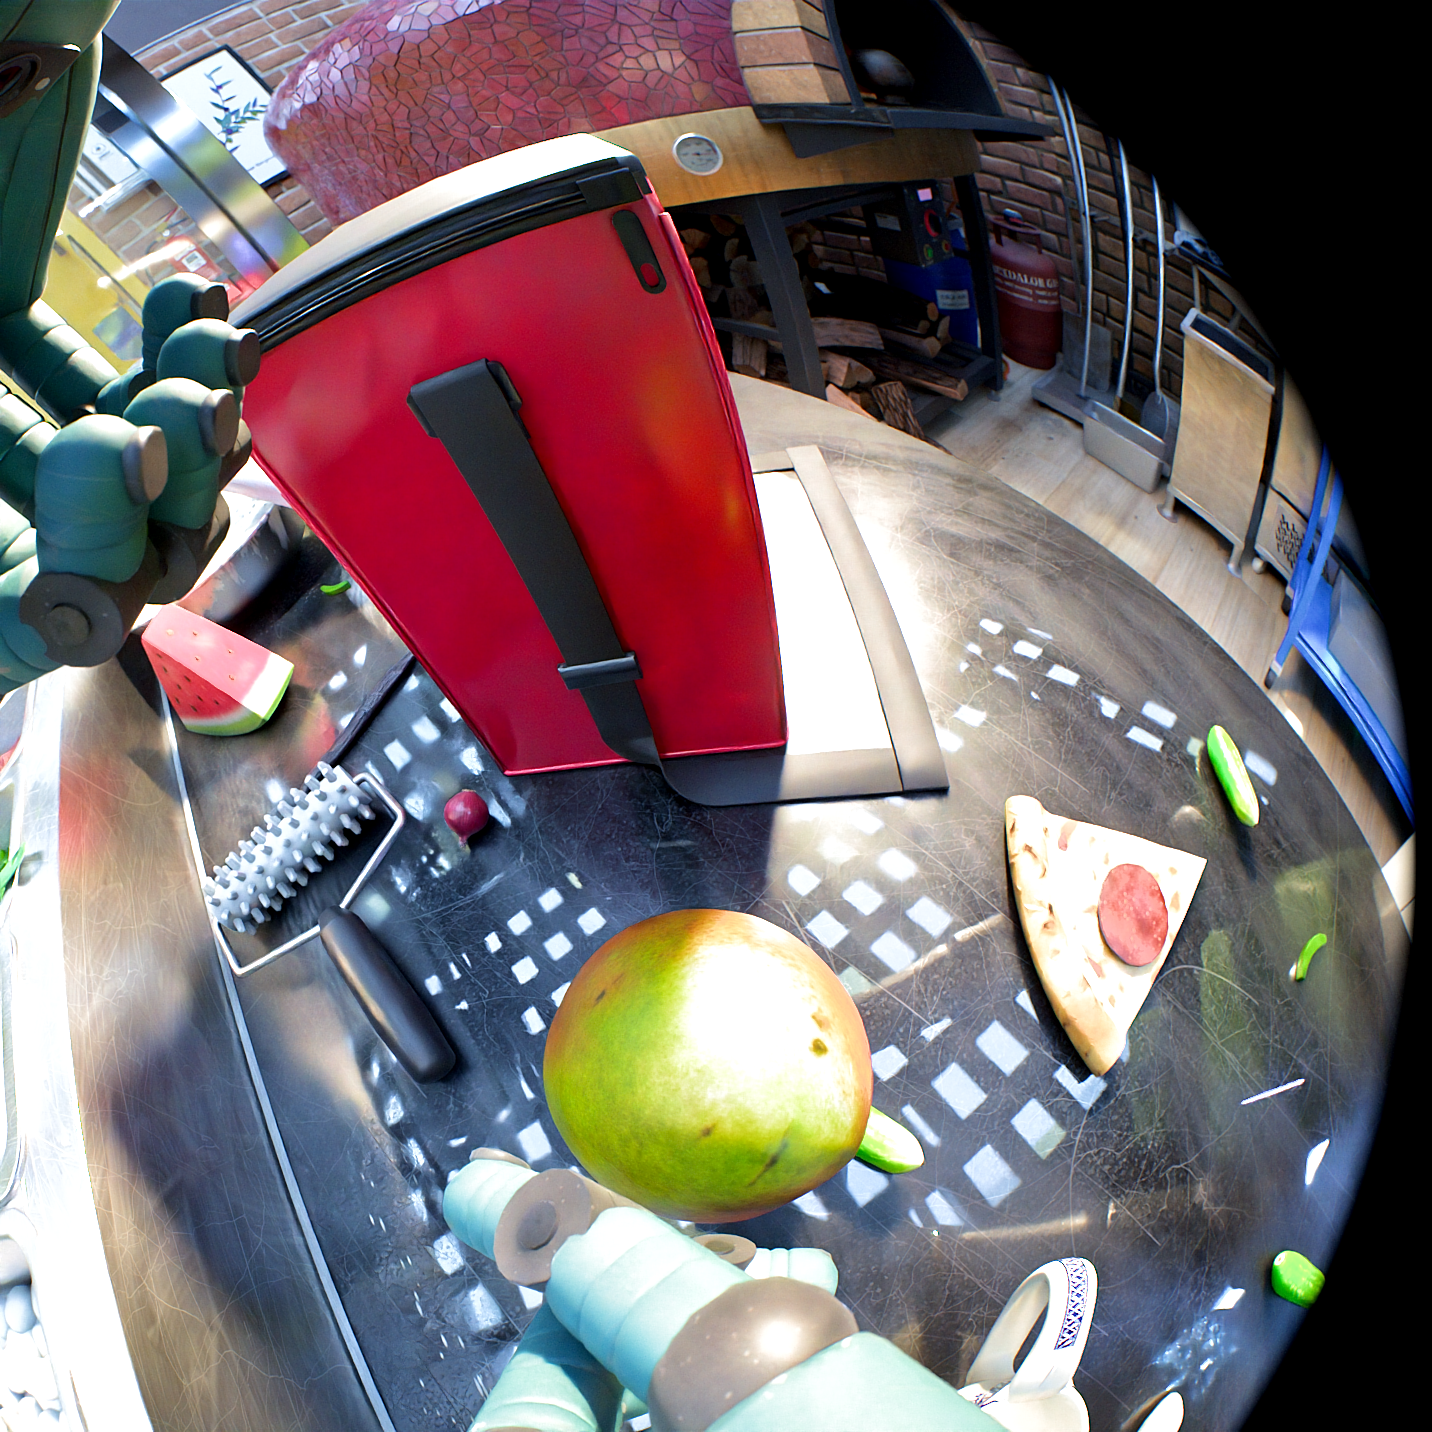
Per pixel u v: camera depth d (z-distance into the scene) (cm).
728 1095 12.1
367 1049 32.8
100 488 5.4
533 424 16.6
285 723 49.0
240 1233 25.9
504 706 30.0
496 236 11.0
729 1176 12.0
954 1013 18.6
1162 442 50.6
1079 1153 12.7
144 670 63.1
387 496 20.3
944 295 94.6
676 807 29.5
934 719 23.3
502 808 35.0
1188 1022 10.7
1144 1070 11.8
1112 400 69.7
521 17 35.0
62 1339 18.2
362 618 50.1
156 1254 21.3
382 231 11.9
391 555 22.9
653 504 18.0
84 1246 19.7
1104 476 75.6
